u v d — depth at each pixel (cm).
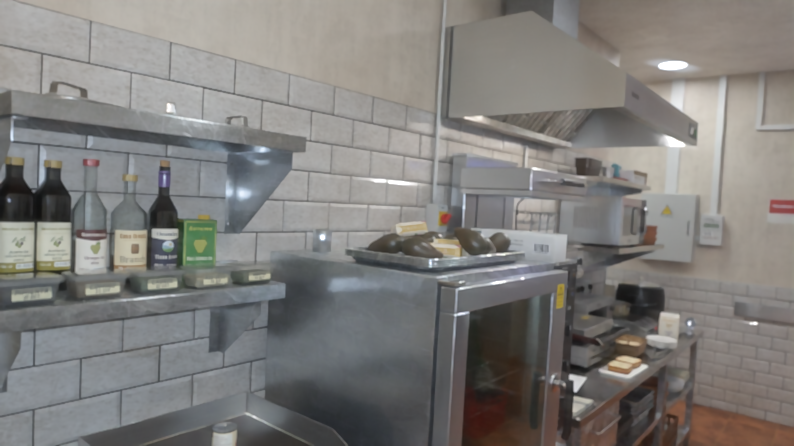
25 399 125.2
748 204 457.6
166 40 146.0
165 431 140.8
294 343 161.2
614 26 361.5
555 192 236.4
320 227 192.4
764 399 449.3
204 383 161.1
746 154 458.5
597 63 198.5
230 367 168.0
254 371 174.8
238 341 169.3
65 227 122.1
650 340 324.4
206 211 157.9
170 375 152.7
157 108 144.7
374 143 210.9
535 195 221.4
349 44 198.1
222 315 162.1
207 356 161.3
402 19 219.7
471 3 257.0
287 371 163.2
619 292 385.7
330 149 193.7
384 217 218.4
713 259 474.2
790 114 438.8
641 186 382.8
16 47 119.6
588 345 271.3
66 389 132.0
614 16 343.1
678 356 491.5
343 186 199.7
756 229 453.9
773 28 346.5
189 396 157.7
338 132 195.9
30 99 96.3
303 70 182.7
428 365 130.1
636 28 362.8
